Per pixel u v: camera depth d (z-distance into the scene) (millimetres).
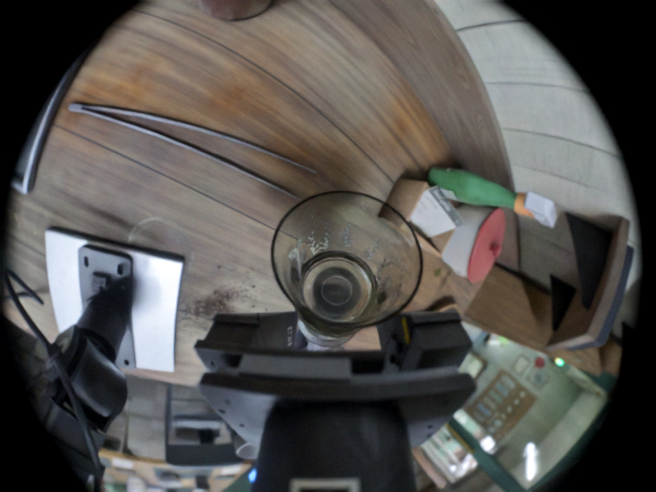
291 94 199
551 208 172
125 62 96
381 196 317
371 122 255
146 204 183
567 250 317
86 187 136
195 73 144
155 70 121
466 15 94
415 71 217
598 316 132
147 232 195
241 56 154
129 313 199
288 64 178
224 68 154
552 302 430
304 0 134
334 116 232
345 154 262
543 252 419
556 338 337
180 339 269
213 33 125
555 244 345
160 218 197
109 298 179
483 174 342
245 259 267
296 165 242
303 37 165
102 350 146
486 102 190
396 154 295
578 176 160
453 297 614
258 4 107
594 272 176
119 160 147
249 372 67
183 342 273
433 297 540
